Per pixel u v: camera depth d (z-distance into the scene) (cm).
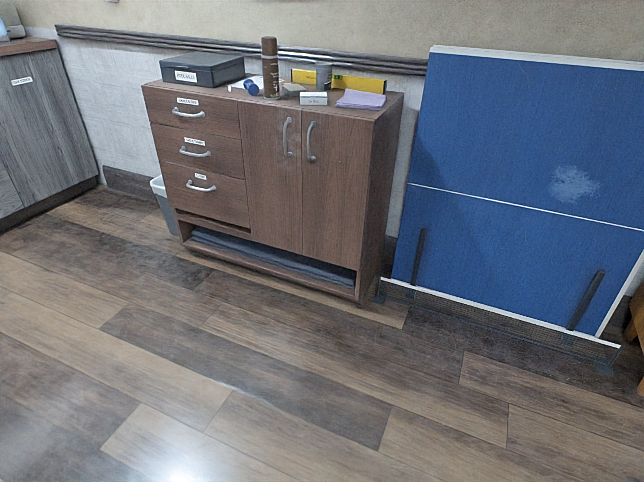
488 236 157.8
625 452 124.2
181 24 180.8
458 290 175.1
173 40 184.8
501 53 127.4
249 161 152.4
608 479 117.4
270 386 141.2
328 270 179.7
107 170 256.8
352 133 128.7
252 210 165.5
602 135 126.7
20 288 181.0
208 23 175.1
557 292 157.0
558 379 146.2
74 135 237.7
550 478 117.3
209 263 199.4
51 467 116.8
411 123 161.4
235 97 142.5
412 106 157.7
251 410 133.3
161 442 123.7
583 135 128.8
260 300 177.8
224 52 176.9
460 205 156.6
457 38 139.1
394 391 140.6
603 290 149.4
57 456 119.5
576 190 137.2
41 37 221.0
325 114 129.1
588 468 119.9
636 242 137.1
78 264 196.5
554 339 162.4
